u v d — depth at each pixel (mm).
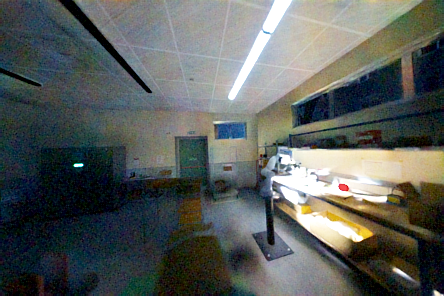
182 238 623
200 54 1496
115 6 974
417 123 1078
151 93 2311
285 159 1956
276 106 3083
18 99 2439
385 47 1246
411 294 856
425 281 741
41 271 595
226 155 3799
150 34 1217
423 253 744
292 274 1225
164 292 386
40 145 2822
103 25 1113
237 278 616
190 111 3622
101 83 2014
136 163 3269
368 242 1182
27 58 1446
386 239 1291
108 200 2689
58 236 1964
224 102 3045
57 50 1354
